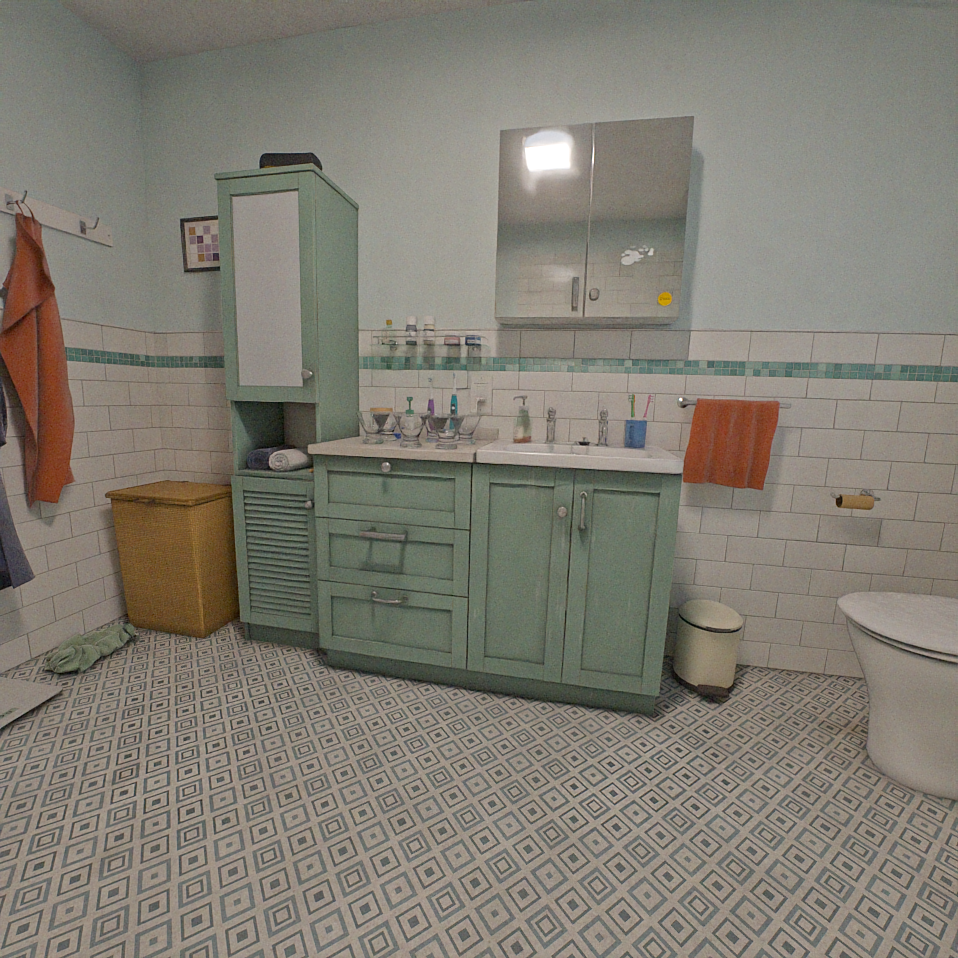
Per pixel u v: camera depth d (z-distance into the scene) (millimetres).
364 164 1771
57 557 1718
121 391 1937
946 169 1400
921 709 1116
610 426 1729
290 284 1560
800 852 1001
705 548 1726
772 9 1428
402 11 1627
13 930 791
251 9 1619
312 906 872
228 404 2047
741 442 1573
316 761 1238
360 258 1832
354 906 875
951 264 1437
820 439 1590
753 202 1528
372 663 1647
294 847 991
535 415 1779
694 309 1616
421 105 1695
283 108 1801
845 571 1639
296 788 1147
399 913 866
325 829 1038
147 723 1350
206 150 1894
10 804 1049
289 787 1149
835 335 1532
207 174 1910
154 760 1212
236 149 1867
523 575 1436
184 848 974
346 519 1528
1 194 1454
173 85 1880
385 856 980
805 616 1689
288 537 1709
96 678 1551
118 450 1940
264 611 1783
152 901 862
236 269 1592
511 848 1007
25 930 793
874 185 1448
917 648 1072
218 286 1978
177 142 1915
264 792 1130
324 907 871
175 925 823
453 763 1248
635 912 877
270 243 1552
